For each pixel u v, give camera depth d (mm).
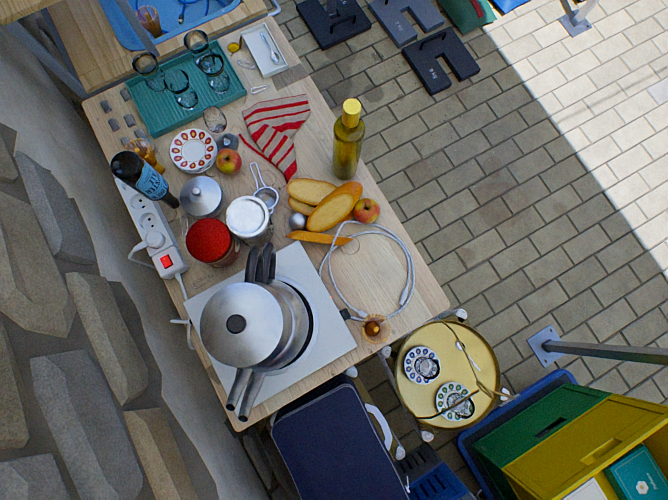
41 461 417
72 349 587
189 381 913
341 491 813
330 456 828
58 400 480
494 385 1089
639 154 1604
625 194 1564
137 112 930
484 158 1589
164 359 843
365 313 826
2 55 824
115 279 817
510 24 1733
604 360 1422
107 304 710
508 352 1423
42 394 475
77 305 653
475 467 1206
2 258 522
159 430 662
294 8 1734
